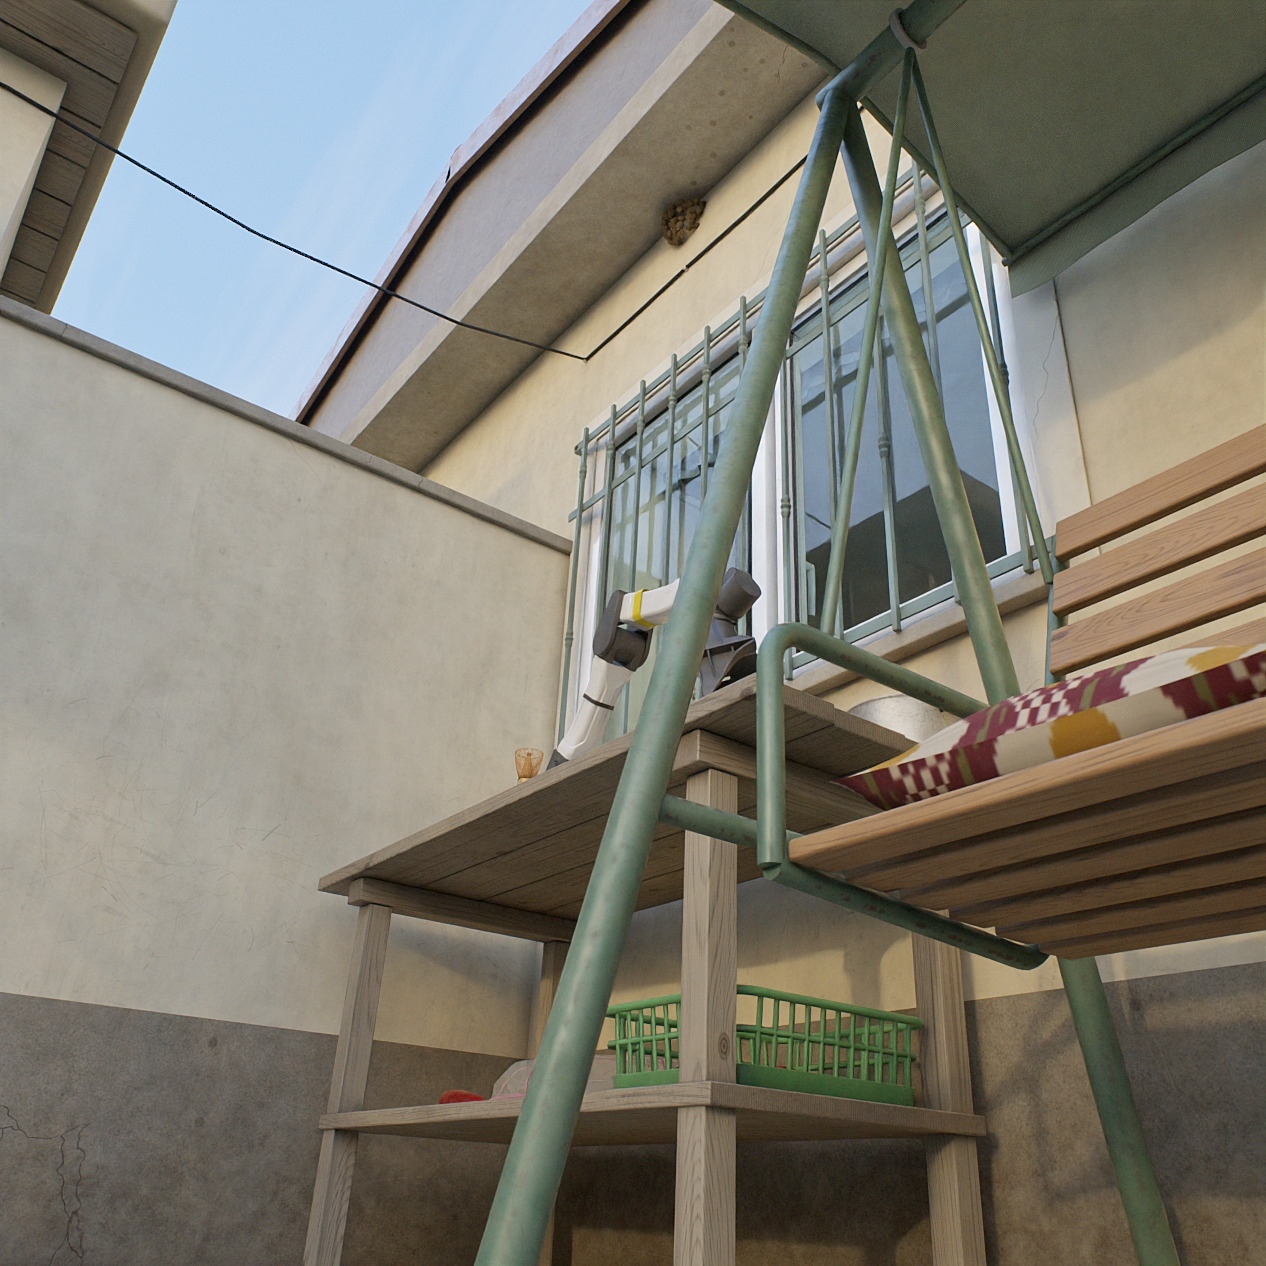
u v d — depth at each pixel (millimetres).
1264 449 1176
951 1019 1573
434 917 2285
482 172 4244
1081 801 738
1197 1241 1319
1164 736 664
